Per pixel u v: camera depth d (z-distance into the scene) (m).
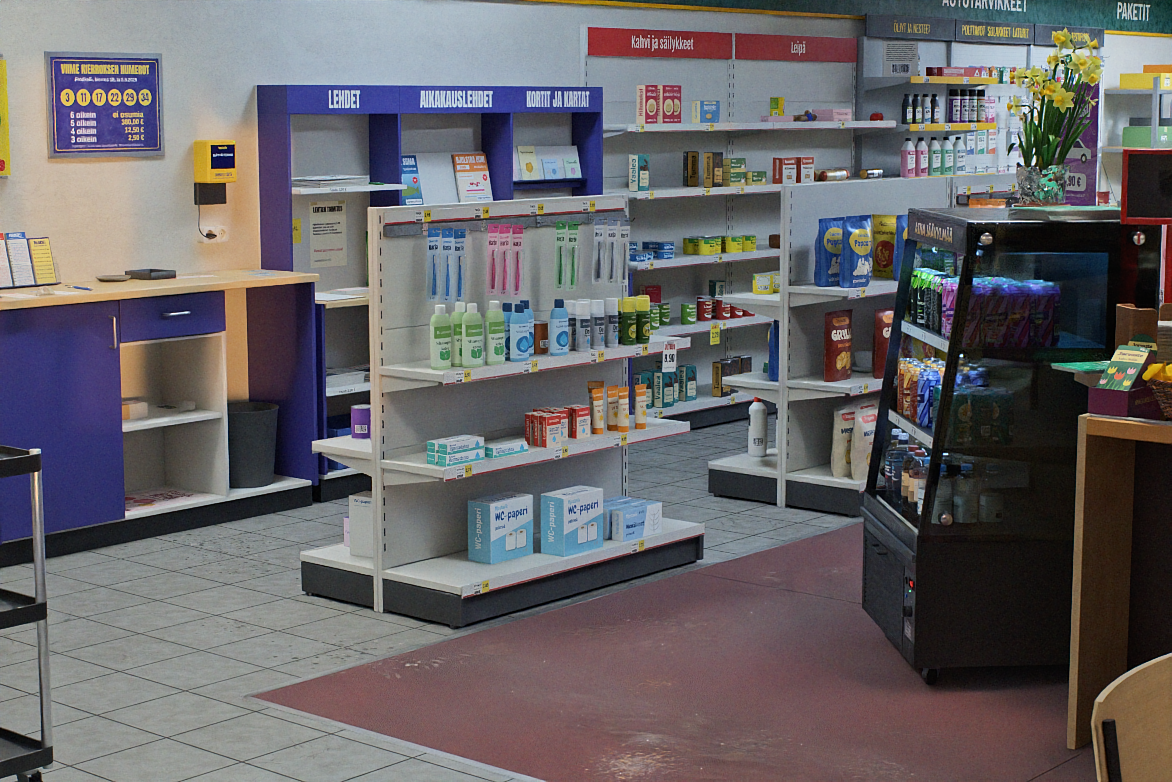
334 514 8.101
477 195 9.253
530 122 9.606
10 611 4.506
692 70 10.491
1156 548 5.236
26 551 7.250
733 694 5.633
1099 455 5.096
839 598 6.721
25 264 7.527
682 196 9.971
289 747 5.172
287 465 8.327
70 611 6.555
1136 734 2.865
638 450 9.584
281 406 8.312
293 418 8.272
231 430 8.020
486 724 5.363
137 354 7.987
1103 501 5.137
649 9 10.228
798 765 5.028
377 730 5.312
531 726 5.346
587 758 5.084
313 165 8.597
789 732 5.292
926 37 12.105
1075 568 5.088
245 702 5.560
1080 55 5.610
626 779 4.926
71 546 7.397
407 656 6.023
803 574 7.064
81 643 6.167
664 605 6.631
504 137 9.265
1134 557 5.279
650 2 10.201
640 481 8.800
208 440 7.939
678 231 10.523
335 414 8.822
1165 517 5.211
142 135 7.911
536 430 6.706
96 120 7.742
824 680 5.767
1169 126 14.197
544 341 6.710
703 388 10.653
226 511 7.939
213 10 8.139
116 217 7.871
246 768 5.008
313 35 8.552
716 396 10.340
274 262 8.367
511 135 9.244
